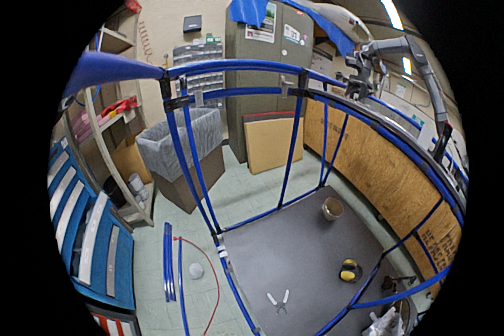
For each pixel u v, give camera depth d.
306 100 1.393
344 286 0.478
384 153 0.752
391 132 0.209
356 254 0.614
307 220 0.844
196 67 0.255
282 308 0.438
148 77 0.122
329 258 0.630
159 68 0.157
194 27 0.646
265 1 0.466
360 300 0.375
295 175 1.425
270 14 0.590
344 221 0.818
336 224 0.805
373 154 0.867
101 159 0.748
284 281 0.556
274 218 0.858
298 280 0.554
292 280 0.557
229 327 0.425
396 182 0.675
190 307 0.478
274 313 0.423
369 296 0.370
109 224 0.435
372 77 2.315
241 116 1.191
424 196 0.390
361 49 0.245
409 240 0.505
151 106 1.024
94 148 0.599
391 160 0.695
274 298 0.487
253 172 1.376
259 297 0.492
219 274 0.686
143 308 0.335
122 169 0.808
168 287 0.506
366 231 0.727
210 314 0.473
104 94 0.504
